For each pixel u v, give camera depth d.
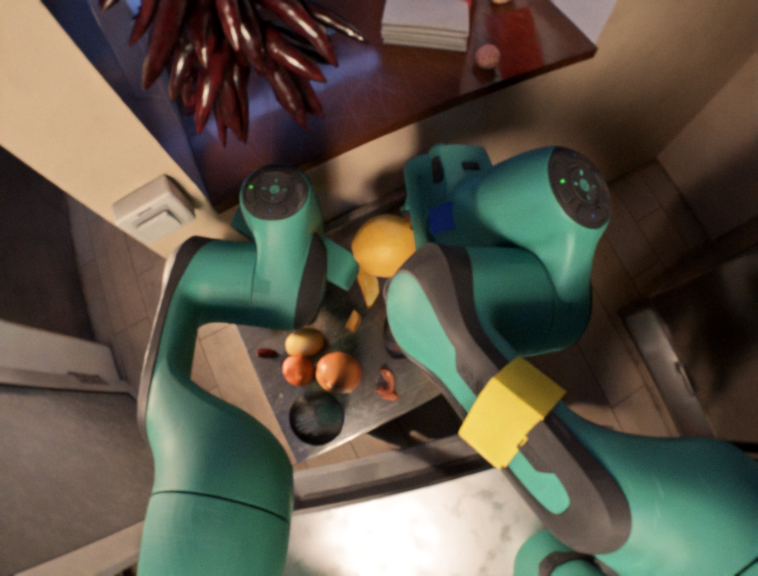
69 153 0.371
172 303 0.393
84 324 1.633
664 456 0.189
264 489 0.265
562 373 1.597
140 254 1.797
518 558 0.710
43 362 1.199
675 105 1.219
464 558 0.727
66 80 0.298
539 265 0.323
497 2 0.679
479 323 0.271
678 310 1.173
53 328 1.398
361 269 0.836
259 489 0.262
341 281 0.611
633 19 0.623
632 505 0.176
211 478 0.251
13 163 1.473
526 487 0.225
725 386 1.060
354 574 0.725
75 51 0.279
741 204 1.463
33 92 0.286
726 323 0.980
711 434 1.209
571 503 0.193
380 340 0.812
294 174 0.421
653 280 1.684
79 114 0.338
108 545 0.618
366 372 0.797
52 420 0.903
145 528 0.236
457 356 0.268
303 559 0.736
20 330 1.144
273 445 0.298
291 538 0.748
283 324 0.445
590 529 0.184
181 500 0.238
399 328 0.316
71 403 1.068
